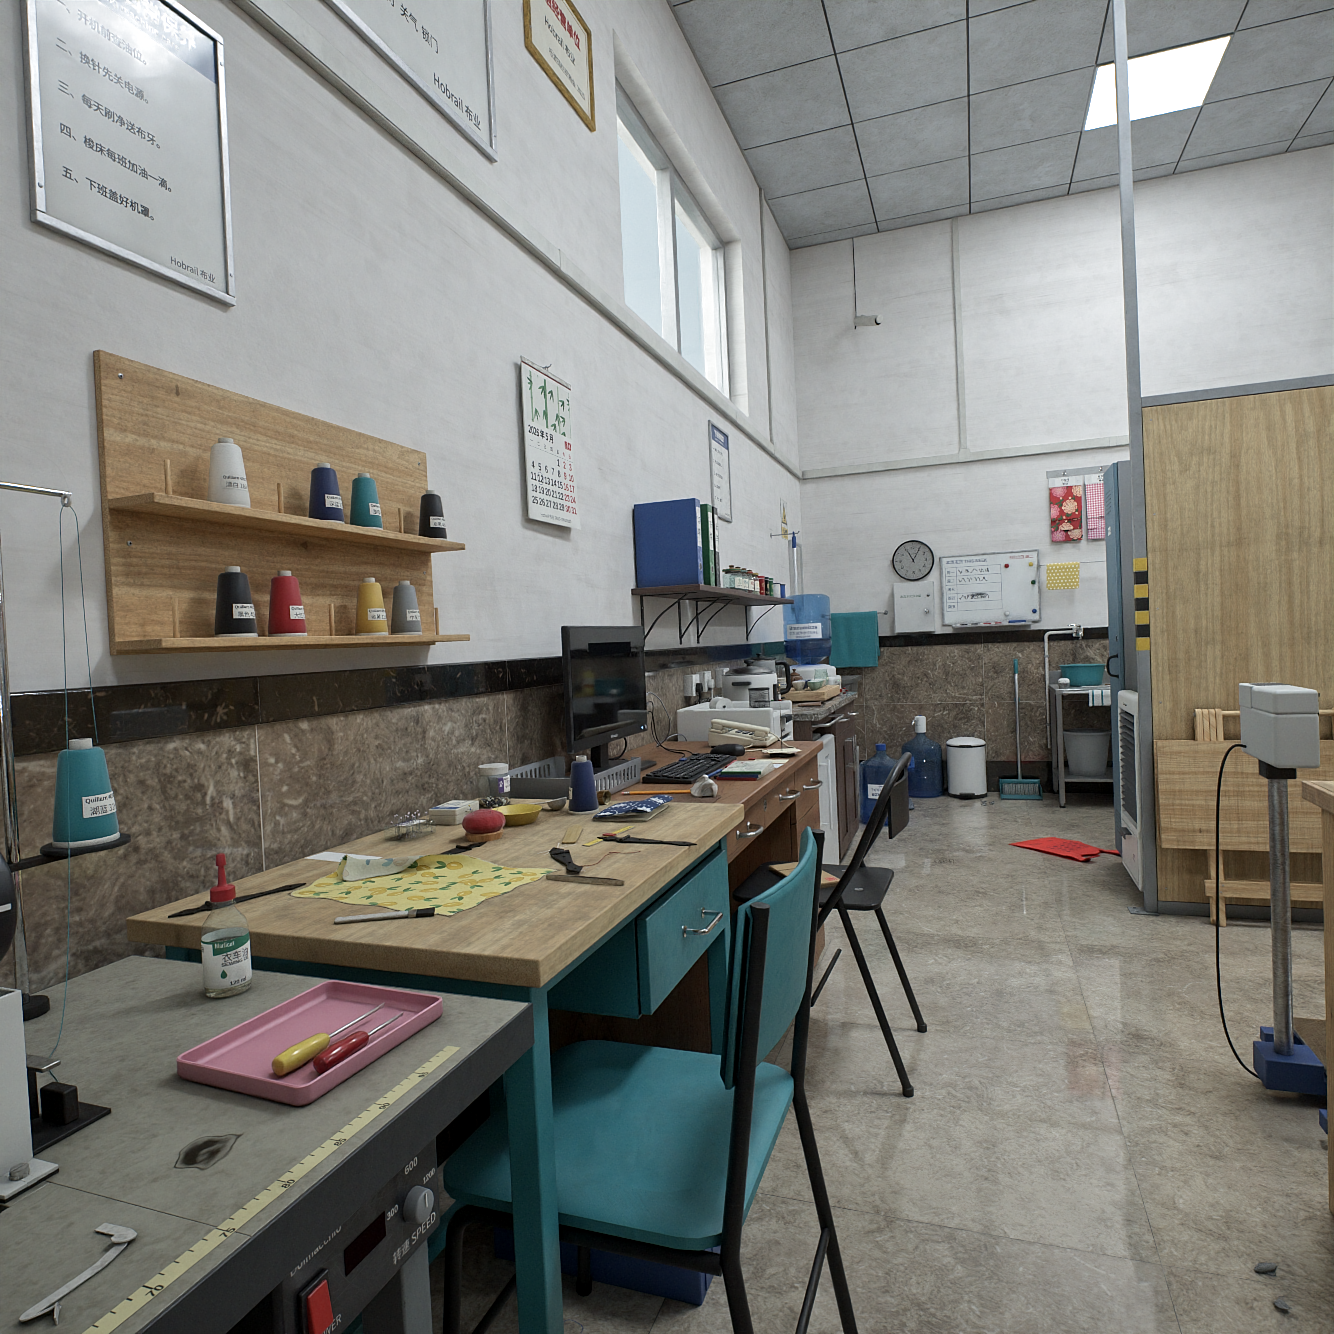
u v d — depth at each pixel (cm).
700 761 242.1
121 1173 58.7
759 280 515.2
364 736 166.3
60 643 113.2
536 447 236.5
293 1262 54.5
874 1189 169.2
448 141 204.3
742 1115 92.6
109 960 116.0
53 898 109.2
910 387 585.1
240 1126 64.2
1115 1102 195.7
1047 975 269.0
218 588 131.3
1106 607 548.6
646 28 340.1
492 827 147.7
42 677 110.9
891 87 431.0
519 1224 96.4
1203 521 310.6
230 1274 49.9
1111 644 385.0
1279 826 192.4
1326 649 299.0
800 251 607.3
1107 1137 182.5
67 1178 58.4
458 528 202.9
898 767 205.9
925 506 584.6
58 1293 47.3
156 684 123.3
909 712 591.2
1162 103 452.0
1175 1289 139.7
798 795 236.3
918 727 571.3
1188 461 311.5
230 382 141.1
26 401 110.1
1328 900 152.9
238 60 144.7
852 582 603.3
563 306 260.5
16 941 85.9
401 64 185.1
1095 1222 156.6
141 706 120.8
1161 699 317.3
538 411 238.5
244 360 144.0
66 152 115.2
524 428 230.9
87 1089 70.7
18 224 109.7
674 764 237.4
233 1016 84.3
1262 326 513.6
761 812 214.2
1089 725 552.7
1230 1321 132.6
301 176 157.9
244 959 90.1
